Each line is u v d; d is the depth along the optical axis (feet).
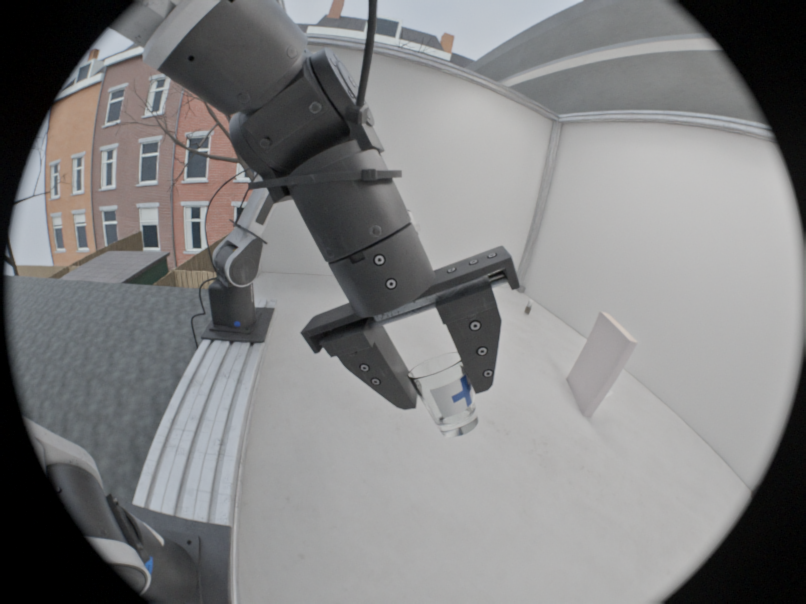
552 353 2.135
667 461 0.948
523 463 1.069
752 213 0.752
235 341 1.349
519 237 3.400
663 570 0.330
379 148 0.435
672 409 1.424
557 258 3.015
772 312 0.626
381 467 0.988
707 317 1.231
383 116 2.316
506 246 3.404
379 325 0.570
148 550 0.185
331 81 0.311
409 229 0.468
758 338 0.738
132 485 1.821
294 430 1.067
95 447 1.862
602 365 1.373
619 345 1.250
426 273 0.491
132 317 5.182
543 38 2.915
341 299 2.421
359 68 2.009
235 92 0.244
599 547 0.581
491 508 0.839
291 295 2.305
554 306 3.047
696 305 1.342
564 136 2.706
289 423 1.095
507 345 2.155
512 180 3.002
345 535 0.672
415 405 0.653
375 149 0.422
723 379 1.003
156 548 0.214
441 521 0.778
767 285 0.677
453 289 0.498
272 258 2.647
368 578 0.530
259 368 1.313
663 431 1.208
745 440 0.638
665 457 0.983
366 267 0.440
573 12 2.067
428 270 0.499
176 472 0.571
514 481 0.970
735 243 0.953
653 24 1.020
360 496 0.840
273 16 0.186
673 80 1.201
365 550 0.631
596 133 2.225
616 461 1.032
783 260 0.515
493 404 1.465
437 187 2.812
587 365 1.550
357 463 0.985
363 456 1.025
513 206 3.168
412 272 0.465
